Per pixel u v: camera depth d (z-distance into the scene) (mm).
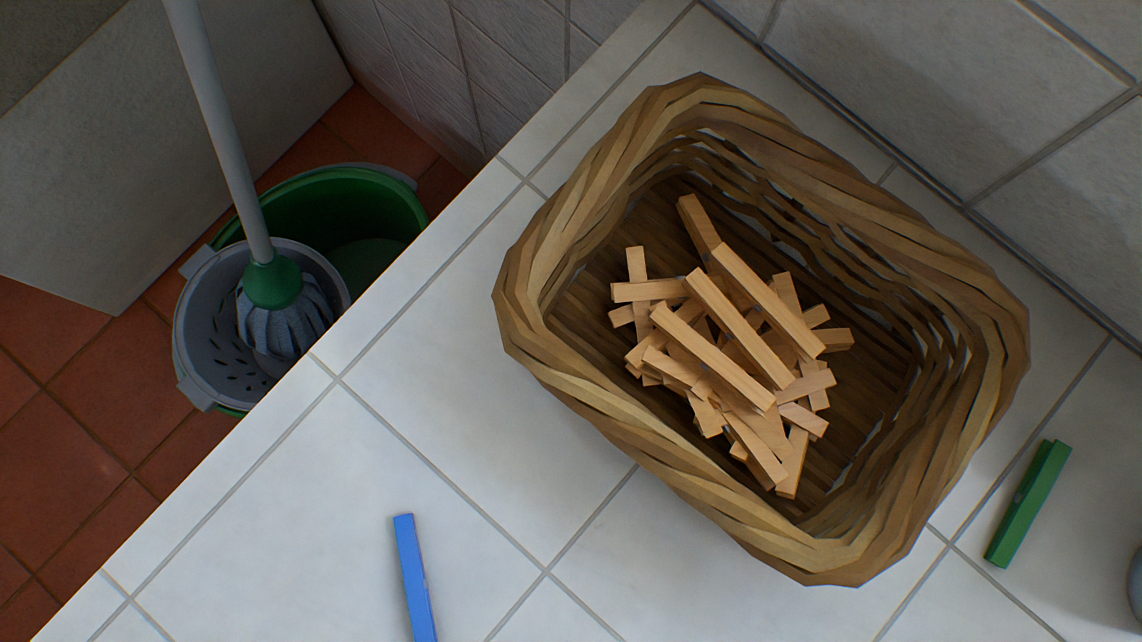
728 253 432
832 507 432
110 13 917
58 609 1290
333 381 464
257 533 448
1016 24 360
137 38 992
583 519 453
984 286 381
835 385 463
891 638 445
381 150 1435
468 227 481
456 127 1210
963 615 448
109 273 1269
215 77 663
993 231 489
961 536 455
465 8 810
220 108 694
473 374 466
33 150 984
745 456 429
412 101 1278
